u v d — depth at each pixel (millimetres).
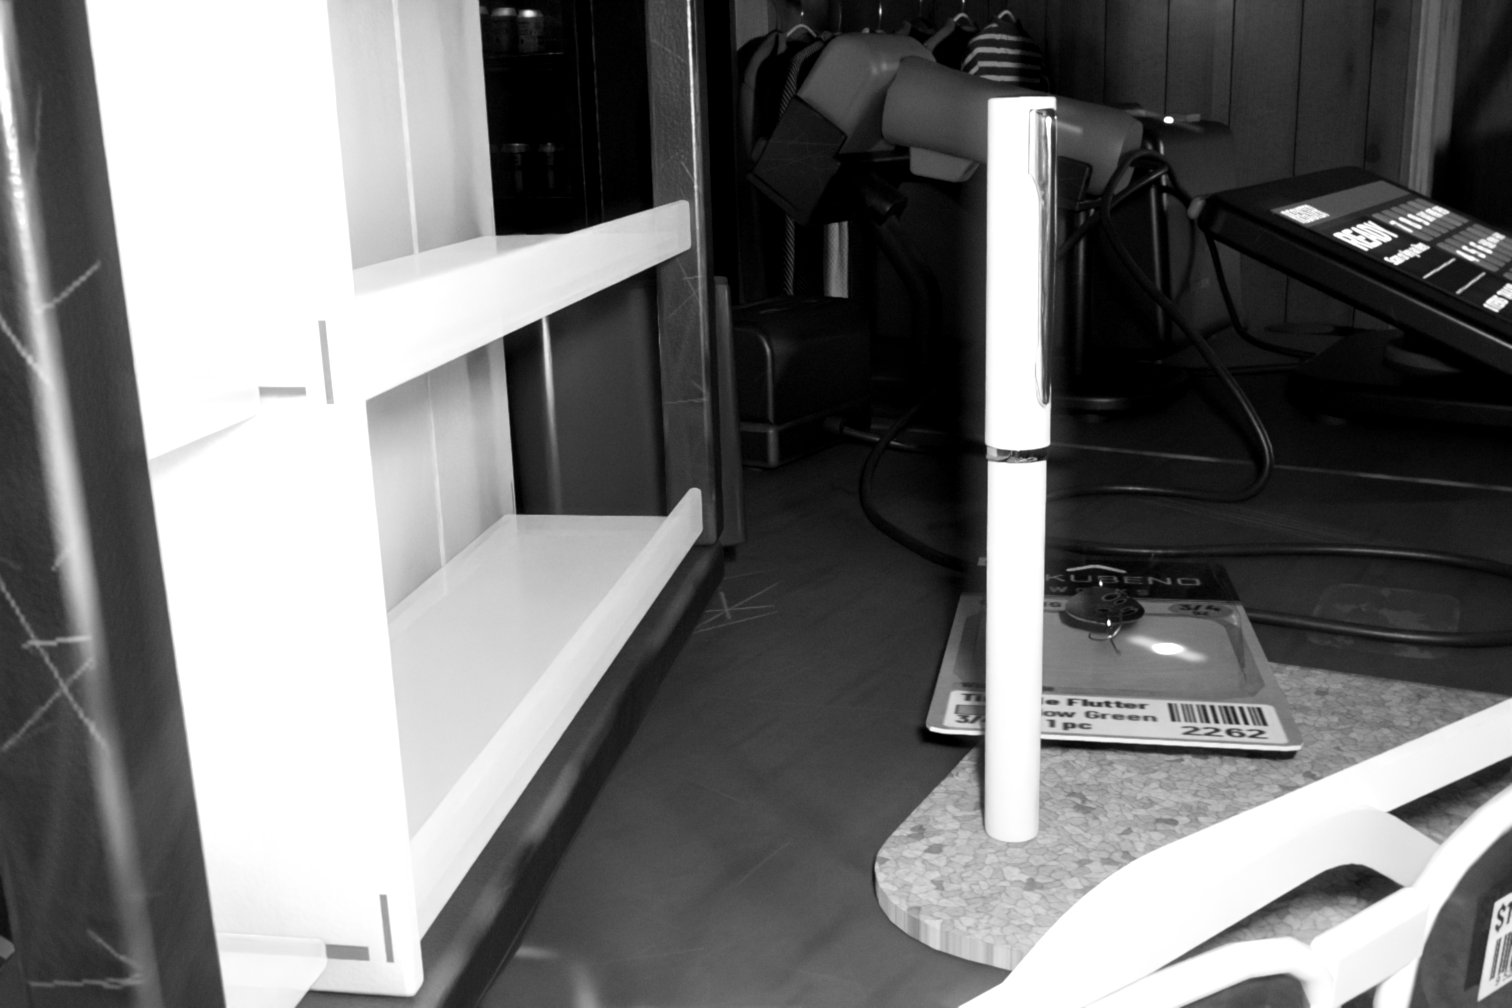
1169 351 787
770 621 418
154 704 115
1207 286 831
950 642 364
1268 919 250
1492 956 197
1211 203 599
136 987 114
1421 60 2603
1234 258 875
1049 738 298
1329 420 645
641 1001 240
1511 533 479
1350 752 312
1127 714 309
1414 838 215
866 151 740
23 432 103
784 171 724
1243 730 298
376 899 170
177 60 148
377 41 280
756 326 571
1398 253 618
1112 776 305
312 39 145
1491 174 2944
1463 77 2931
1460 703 335
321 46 146
